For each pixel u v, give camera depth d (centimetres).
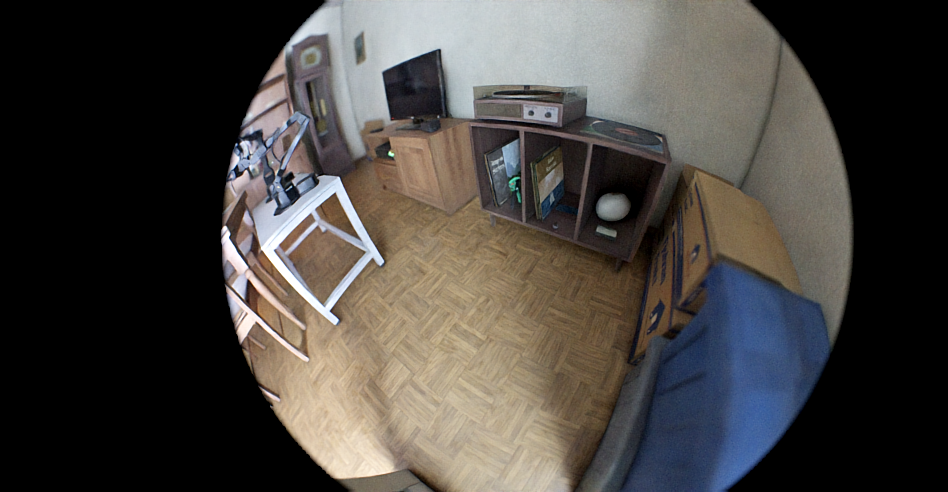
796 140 33.3
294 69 77.0
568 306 92.4
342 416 42.0
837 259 15.1
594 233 106.1
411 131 114.8
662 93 77.0
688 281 45.0
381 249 113.7
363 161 237.0
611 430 47.3
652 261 100.8
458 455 44.4
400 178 137.5
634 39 65.6
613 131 75.4
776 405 9.4
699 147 83.1
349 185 183.0
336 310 78.8
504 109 78.4
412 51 112.4
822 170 21.5
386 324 79.2
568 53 83.9
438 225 131.3
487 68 106.0
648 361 46.4
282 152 118.4
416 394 59.2
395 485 22.5
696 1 36.3
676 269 58.4
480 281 101.2
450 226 130.7
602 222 112.7
